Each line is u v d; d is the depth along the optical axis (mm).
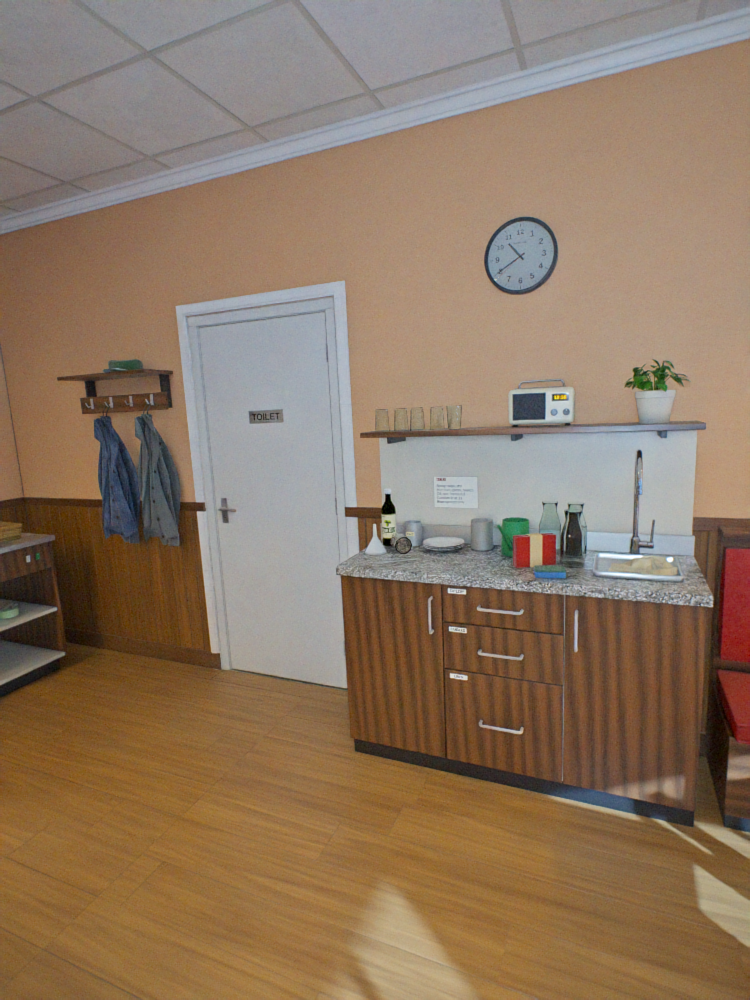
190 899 1793
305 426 2902
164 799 2270
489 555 2381
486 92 2250
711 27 1926
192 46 1931
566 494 2398
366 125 2465
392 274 2565
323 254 2683
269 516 3093
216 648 3389
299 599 3111
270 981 1522
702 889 1742
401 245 2525
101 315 3310
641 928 1623
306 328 2801
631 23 1919
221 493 3199
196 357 3084
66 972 1573
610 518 2344
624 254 2183
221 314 2968
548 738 2108
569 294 2285
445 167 2391
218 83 2153
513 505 2497
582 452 2342
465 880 1816
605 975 1496
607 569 2098
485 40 1973
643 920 1648
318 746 2581
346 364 2718
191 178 2877
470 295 2443
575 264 2257
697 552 2261
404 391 2641
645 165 2104
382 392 2686
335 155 2574
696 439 2167
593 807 2114
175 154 2714
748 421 2116
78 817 2190
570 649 2015
